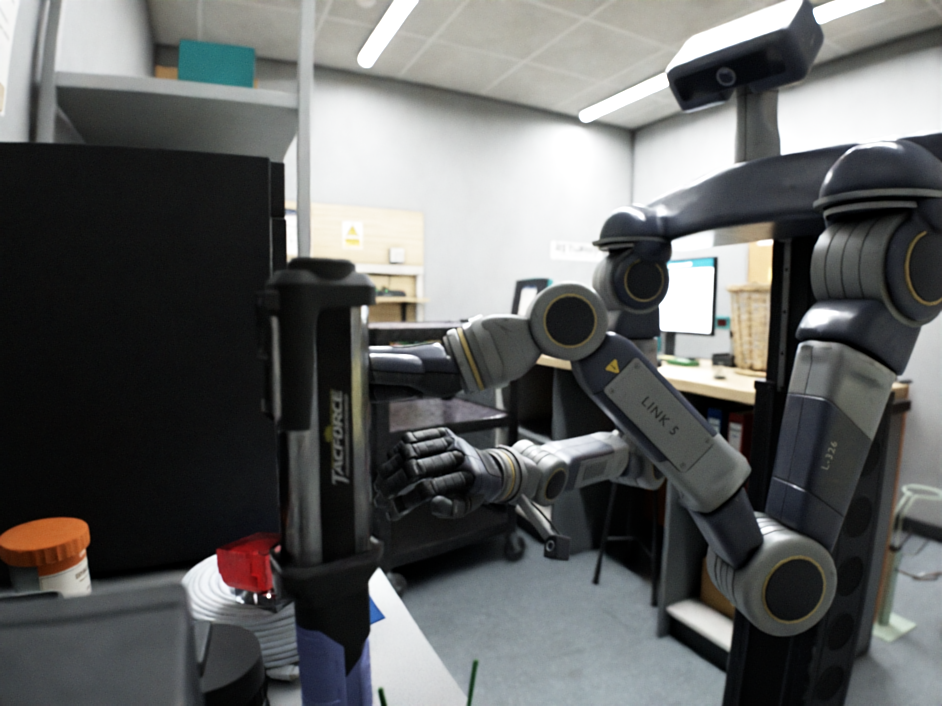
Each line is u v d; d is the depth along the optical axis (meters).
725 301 3.645
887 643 1.690
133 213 0.569
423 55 3.075
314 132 3.221
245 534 0.659
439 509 0.463
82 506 0.569
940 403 2.462
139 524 0.600
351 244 3.381
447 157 3.636
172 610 0.158
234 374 0.637
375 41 2.787
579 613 1.983
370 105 3.361
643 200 4.304
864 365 0.435
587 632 1.861
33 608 0.150
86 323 0.558
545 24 2.692
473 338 0.440
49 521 0.465
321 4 2.478
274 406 0.278
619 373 0.440
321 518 0.292
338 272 0.283
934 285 0.422
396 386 0.479
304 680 0.304
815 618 0.436
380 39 2.749
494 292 3.902
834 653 0.715
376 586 0.614
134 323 0.581
